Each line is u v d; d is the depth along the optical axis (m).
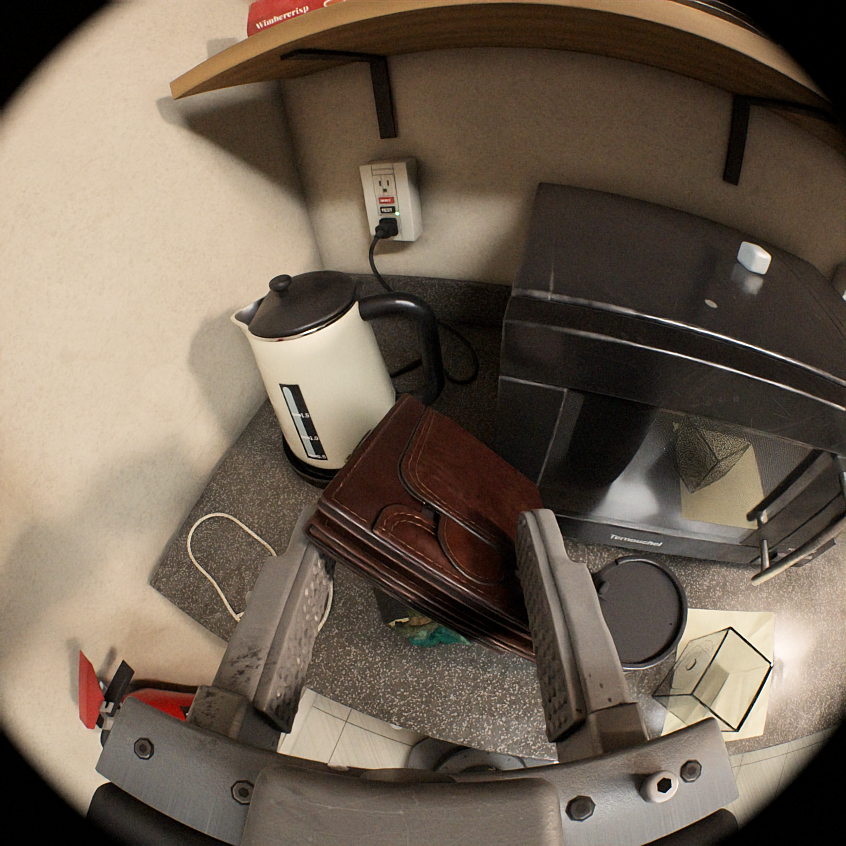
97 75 0.134
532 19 0.151
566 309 0.191
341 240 0.601
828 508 0.175
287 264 0.560
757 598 0.264
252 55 0.181
